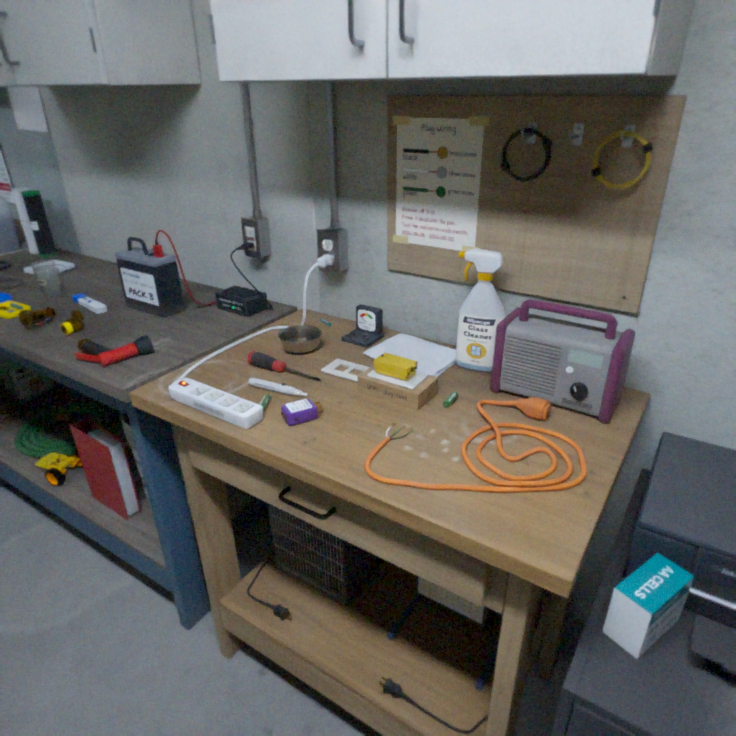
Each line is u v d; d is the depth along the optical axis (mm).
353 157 1368
